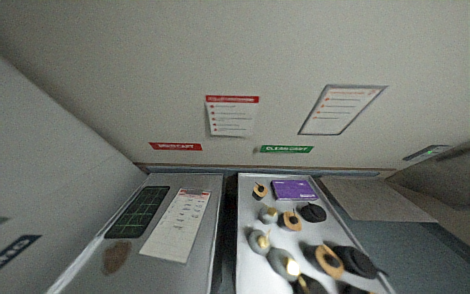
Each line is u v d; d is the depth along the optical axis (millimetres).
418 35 297
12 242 341
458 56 328
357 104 442
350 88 397
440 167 664
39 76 390
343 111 466
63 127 433
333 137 585
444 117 482
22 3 268
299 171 831
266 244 347
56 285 348
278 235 480
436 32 292
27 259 368
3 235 328
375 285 367
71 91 427
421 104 440
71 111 495
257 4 263
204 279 371
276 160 757
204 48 325
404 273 837
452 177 626
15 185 343
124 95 435
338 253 402
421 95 414
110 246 439
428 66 347
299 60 342
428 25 283
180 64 355
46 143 396
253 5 264
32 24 295
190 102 452
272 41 311
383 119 496
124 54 339
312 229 502
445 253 940
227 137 600
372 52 324
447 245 986
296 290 341
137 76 384
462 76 366
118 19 285
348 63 345
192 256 419
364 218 585
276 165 806
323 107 454
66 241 453
